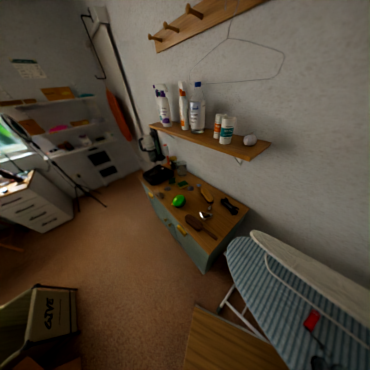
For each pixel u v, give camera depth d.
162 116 0.761
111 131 2.021
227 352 0.406
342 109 0.317
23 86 1.286
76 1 1.154
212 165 0.826
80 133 1.775
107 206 1.927
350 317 0.348
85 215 1.820
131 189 2.210
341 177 0.381
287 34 0.325
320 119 0.355
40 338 0.712
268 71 0.388
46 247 1.476
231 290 1.016
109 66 1.241
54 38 1.267
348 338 0.321
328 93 0.322
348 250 0.464
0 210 1.240
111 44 0.993
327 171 0.399
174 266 1.209
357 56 0.268
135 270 1.210
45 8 1.159
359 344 0.313
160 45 0.641
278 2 0.311
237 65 0.442
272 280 0.425
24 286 1.182
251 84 0.439
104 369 0.790
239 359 0.394
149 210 1.793
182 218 0.719
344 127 0.329
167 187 0.933
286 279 0.424
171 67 0.678
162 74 0.759
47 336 0.747
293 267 0.367
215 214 0.722
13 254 1.442
